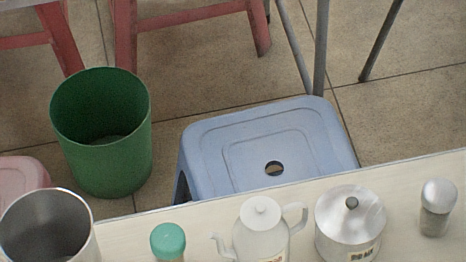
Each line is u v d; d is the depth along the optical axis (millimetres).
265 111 1662
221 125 1648
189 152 1616
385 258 1177
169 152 2173
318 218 1138
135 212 2081
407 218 1209
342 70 2298
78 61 2265
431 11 2402
